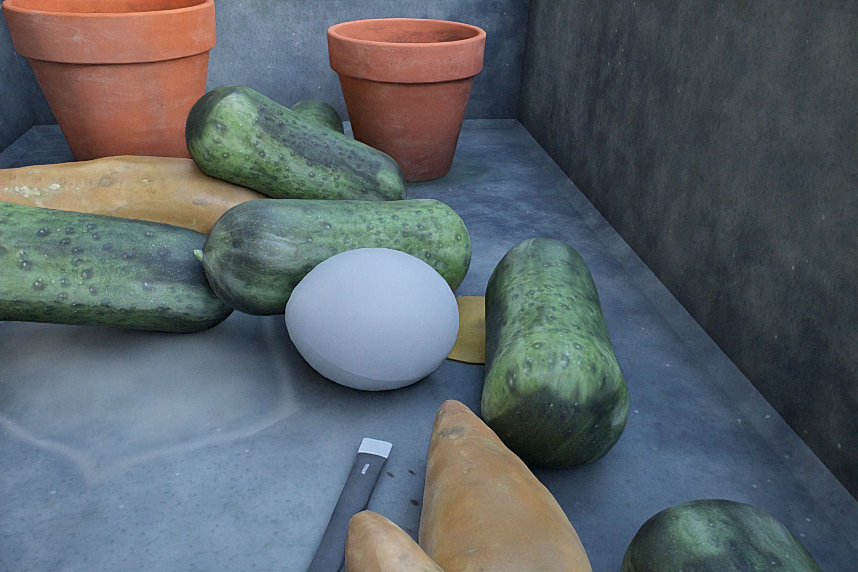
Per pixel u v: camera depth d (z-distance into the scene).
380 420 0.321
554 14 0.622
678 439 0.314
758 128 0.336
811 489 0.289
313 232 0.343
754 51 0.340
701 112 0.386
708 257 0.378
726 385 0.349
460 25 0.600
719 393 0.344
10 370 0.349
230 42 0.673
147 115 0.532
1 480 0.285
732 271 0.357
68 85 0.512
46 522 0.267
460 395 0.339
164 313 0.352
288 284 0.338
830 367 0.290
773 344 0.325
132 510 0.273
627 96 0.476
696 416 0.329
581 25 0.559
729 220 0.359
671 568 0.197
